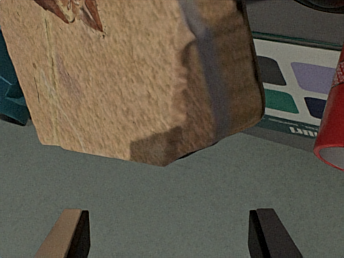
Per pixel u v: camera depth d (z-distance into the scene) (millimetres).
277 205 763
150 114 164
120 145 191
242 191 776
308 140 681
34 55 233
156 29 145
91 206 806
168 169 801
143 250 778
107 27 168
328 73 428
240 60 147
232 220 768
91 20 175
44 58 225
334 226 745
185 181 792
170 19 138
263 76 484
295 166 772
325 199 755
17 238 812
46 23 210
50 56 218
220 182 784
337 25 358
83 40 187
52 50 214
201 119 148
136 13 151
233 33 146
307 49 396
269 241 139
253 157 785
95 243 792
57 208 814
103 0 165
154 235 781
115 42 168
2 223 822
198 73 141
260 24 395
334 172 762
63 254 133
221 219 771
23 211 821
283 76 468
